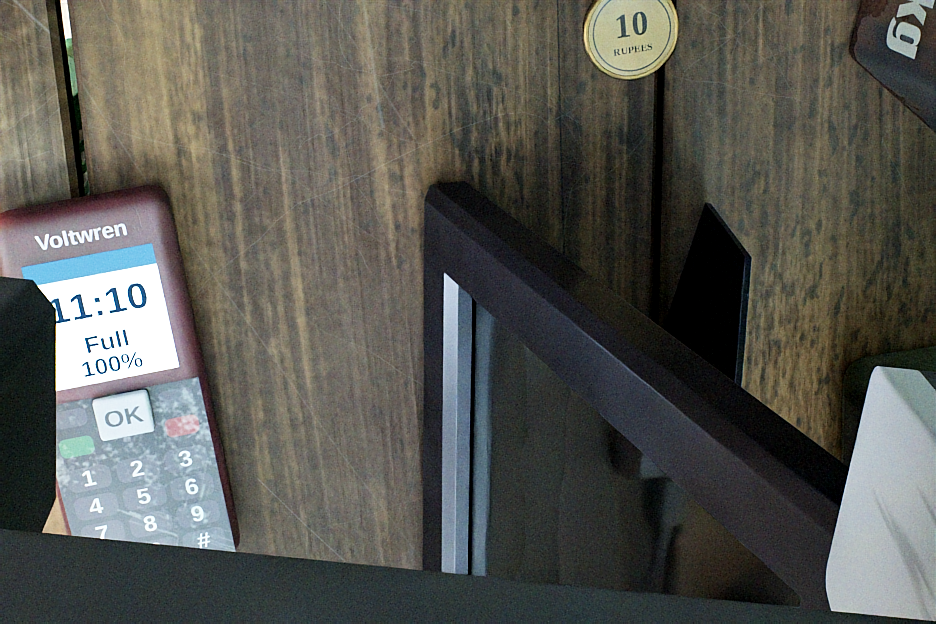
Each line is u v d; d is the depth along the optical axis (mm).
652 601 54
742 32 434
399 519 468
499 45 422
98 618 50
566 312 349
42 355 114
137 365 420
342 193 429
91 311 412
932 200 464
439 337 429
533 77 427
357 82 418
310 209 429
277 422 450
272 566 54
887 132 453
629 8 423
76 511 432
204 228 425
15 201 412
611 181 442
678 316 448
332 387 449
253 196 424
